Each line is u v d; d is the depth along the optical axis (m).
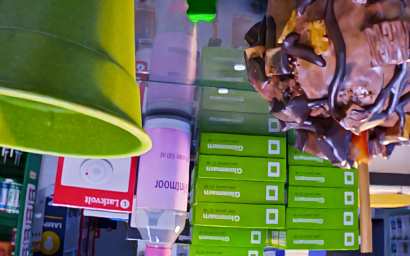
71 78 0.115
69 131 0.204
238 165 0.537
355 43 0.150
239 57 0.324
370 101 0.158
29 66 0.108
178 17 0.265
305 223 0.567
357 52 0.151
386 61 0.142
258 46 0.203
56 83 0.111
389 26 0.137
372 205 1.179
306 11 0.167
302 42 0.168
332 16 0.154
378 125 0.184
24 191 2.535
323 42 0.157
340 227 0.569
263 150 0.546
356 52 0.151
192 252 0.608
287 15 0.178
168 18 0.267
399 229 3.797
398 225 3.821
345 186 0.589
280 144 0.548
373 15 0.144
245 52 0.214
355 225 0.571
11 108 0.192
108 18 0.141
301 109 0.177
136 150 0.174
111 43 0.139
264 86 0.200
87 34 0.128
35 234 3.259
